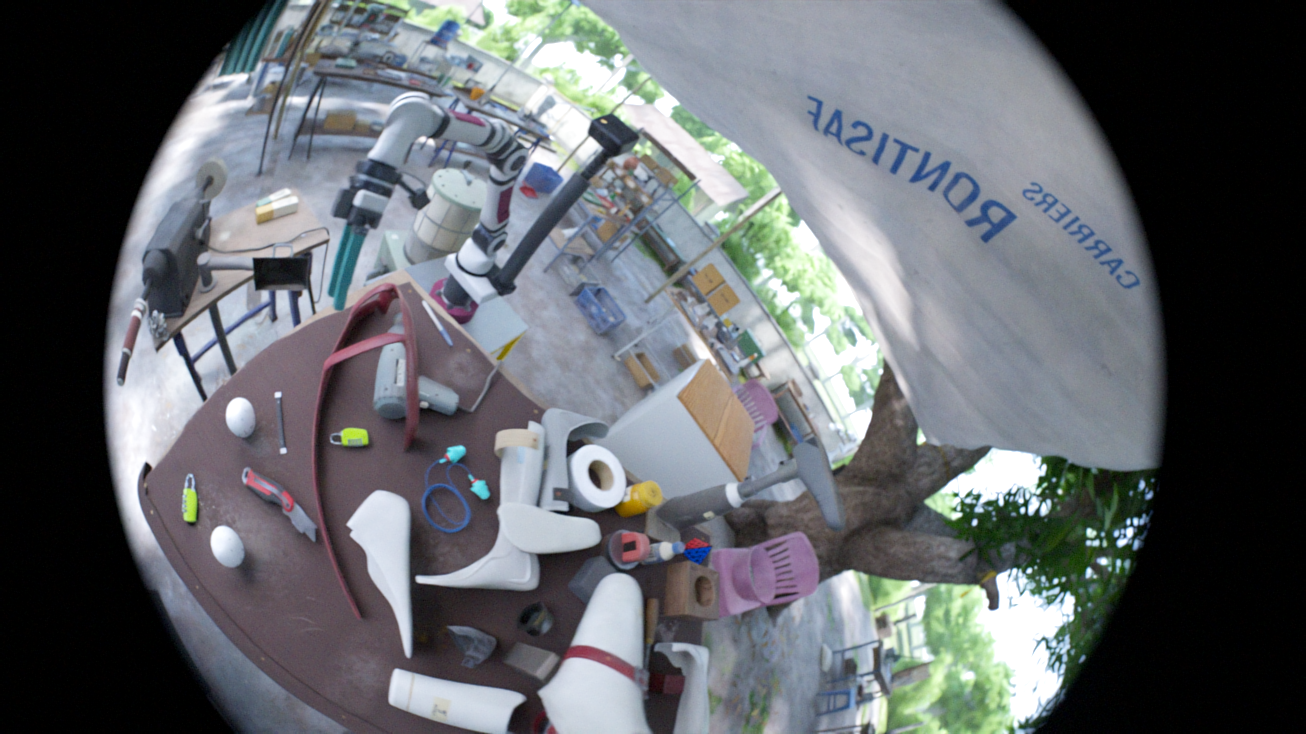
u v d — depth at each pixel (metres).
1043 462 0.787
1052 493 0.689
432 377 0.560
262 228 0.315
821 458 0.558
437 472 0.475
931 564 1.209
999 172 0.185
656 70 1.425
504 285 0.798
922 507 1.921
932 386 0.955
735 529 2.642
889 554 1.525
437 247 1.010
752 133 1.071
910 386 1.345
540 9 7.027
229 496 0.140
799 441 5.317
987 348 0.458
